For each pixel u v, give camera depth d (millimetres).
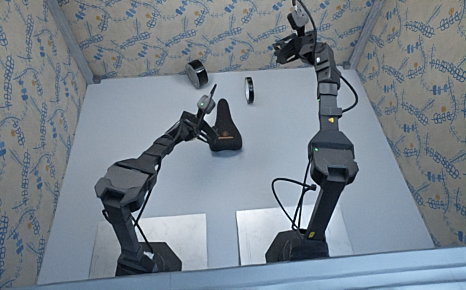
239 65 1416
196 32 1251
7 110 833
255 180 1121
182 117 1029
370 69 1322
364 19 1272
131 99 1338
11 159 837
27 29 949
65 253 966
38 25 1011
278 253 952
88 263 950
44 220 976
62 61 1160
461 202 874
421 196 1042
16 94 875
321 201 681
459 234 890
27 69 935
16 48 889
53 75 1087
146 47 1288
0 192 788
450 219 919
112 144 1203
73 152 1180
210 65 1401
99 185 604
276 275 181
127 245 707
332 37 1333
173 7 1152
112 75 1394
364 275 188
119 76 1402
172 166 1150
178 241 978
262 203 1070
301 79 1419
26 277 872
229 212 1050
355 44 1375
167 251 951
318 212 707
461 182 869
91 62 1323
